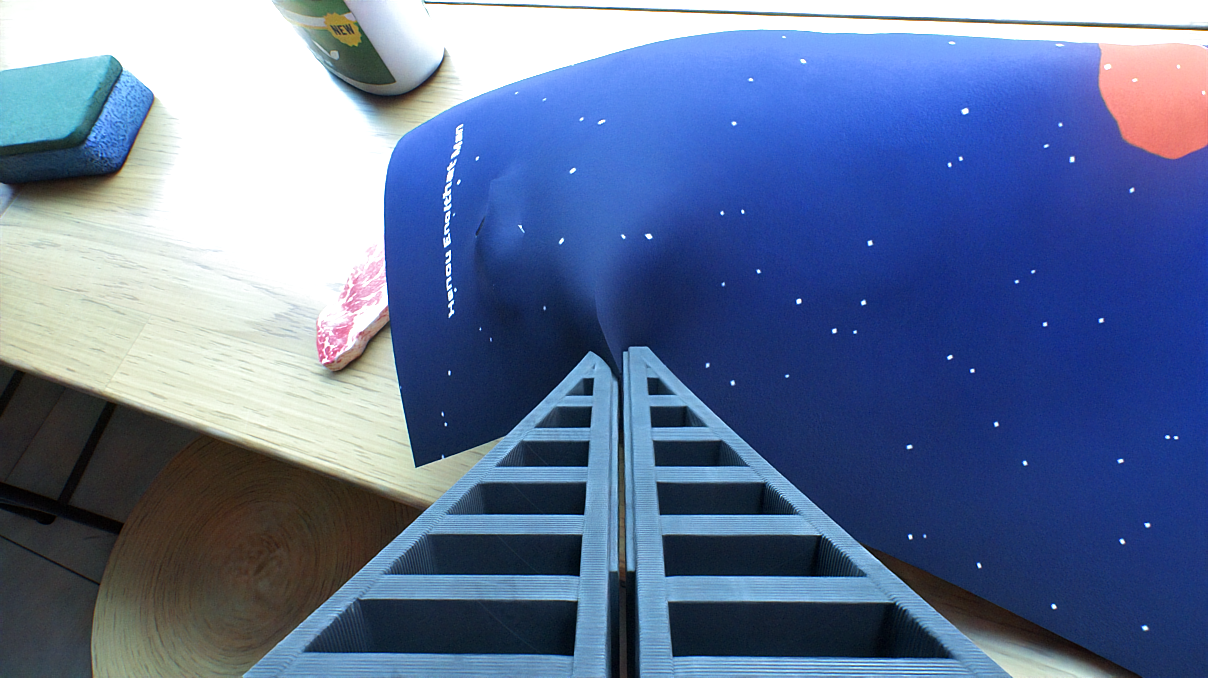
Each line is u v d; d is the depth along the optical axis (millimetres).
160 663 522
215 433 293
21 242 382
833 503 177
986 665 62
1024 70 161
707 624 72
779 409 169
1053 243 170
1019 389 180
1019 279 172
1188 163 168
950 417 179
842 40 172
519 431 103
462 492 89
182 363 314
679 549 81
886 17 305
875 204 163
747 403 166
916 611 68
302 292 315
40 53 470
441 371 185
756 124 158
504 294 150
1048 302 174
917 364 175
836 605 70
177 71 420
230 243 341
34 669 1193
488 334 163
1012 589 185
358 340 286
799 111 161
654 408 110
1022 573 185
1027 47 164
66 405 1449
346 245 322
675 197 145
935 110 162
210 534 562
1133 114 163
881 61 166
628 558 78
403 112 353
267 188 353
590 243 135
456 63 360
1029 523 185
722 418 164
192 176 372
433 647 75
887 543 181
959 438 181
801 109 161
